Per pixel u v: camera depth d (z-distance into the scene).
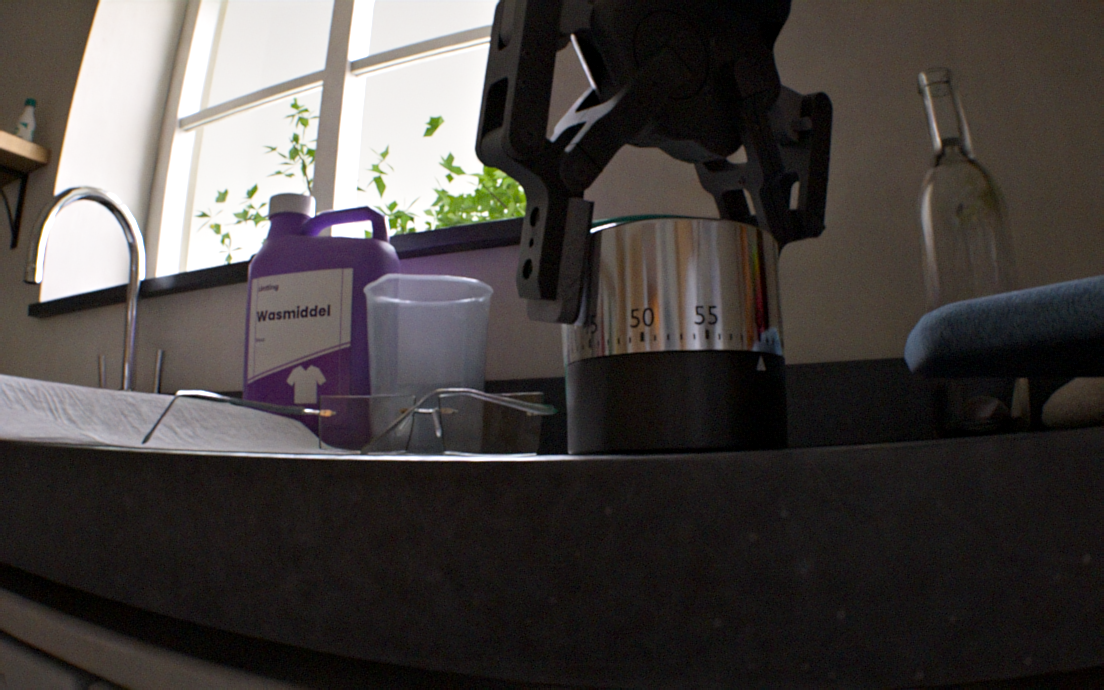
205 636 0.246
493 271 0.842
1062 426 0.541
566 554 0.124
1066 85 0.638
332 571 0.139
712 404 0.207
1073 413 0.489
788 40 0.757
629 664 0.118
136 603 0.159
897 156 0.703
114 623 0.244
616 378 0.215
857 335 0.699
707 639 0.114
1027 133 0.653
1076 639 0.092
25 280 0.789
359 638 0.136
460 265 0.858
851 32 0.733
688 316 0.210
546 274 0.225
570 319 0.227
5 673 0.252
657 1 0.232
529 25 0.209
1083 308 0.207
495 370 0.826
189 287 0.987
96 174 1.306
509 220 0.810
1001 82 0.667
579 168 0.220
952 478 0.104
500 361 0.825
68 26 1.305
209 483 0.153
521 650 0.124
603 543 0.122
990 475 0.102
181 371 0.999
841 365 0.682
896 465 0.107
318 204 1.271
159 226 1.426
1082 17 0.633
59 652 0.239
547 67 0.213
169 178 1.446
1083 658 0.091
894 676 0.102
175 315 1.018
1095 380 0.459
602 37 0.226
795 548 0.111
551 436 0.773
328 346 0.688
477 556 0.129
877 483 0.108
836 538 0.109
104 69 1.304
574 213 0.223
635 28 0.228
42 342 1.154
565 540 0.124
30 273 0.790
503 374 0.822
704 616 0.115
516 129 0.210
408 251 0.852
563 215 0.226
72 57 1.268
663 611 0.117
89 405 0.355
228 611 0.148
